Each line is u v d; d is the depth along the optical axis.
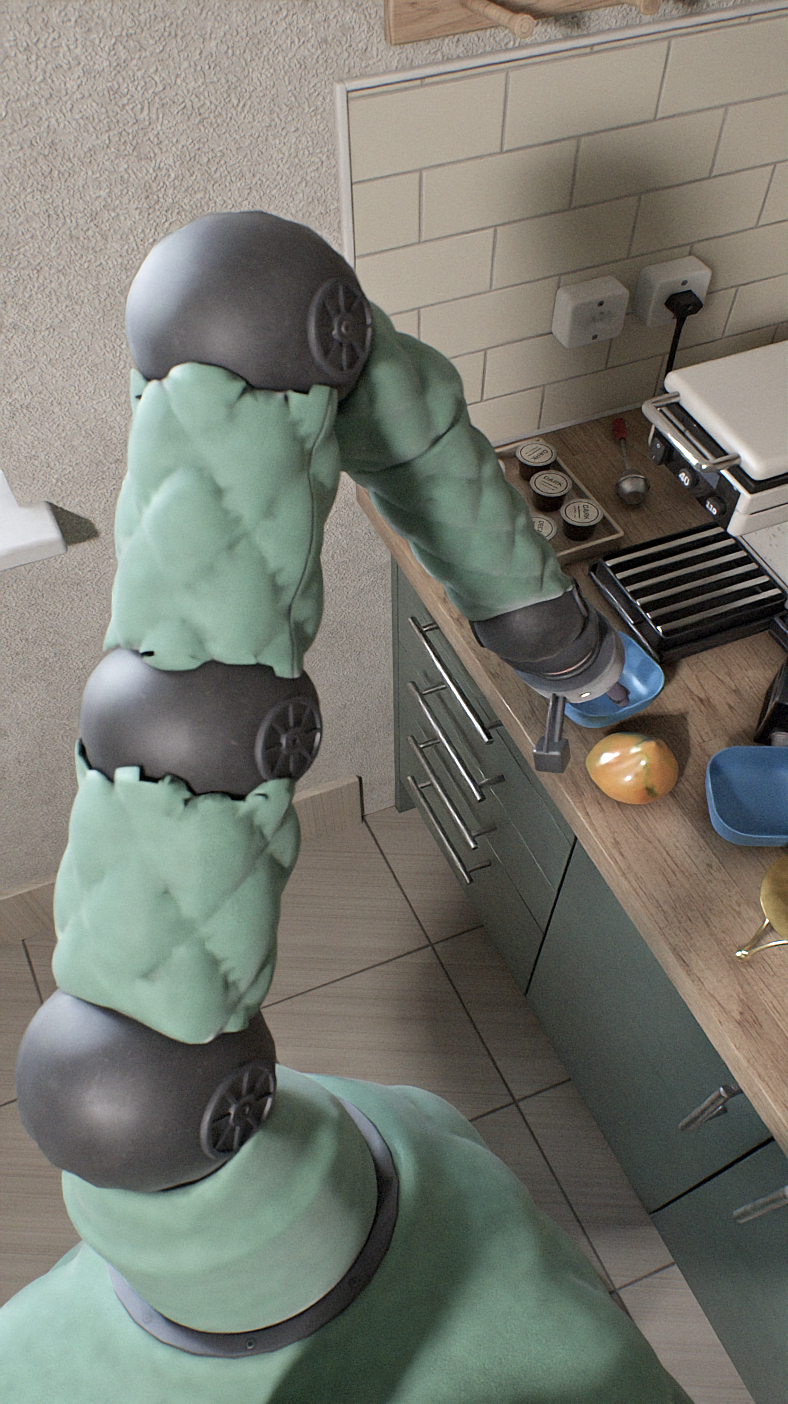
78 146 0.841
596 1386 0.591
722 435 0.899
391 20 0.837
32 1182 1.650
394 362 0.503
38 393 1.009
